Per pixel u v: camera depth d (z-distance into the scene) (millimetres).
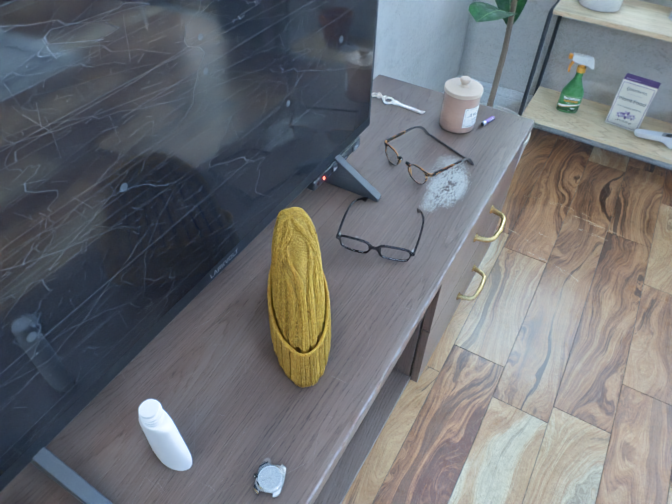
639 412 1344
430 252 920
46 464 583
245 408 703
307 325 670
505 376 1410
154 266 642
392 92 1312
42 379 548
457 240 943
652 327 1539
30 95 418
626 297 1619
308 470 647
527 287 1636
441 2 1796
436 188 1046
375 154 1122
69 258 519
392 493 1187
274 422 690
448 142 1163
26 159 437
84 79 456
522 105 1951
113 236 561
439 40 1932
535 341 1493
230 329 793
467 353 1459
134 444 663
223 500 619
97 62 461
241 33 618
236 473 642
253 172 760
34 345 521
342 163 999
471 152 1138
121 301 613
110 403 702
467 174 1082
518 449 1268
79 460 646
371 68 983
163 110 555
